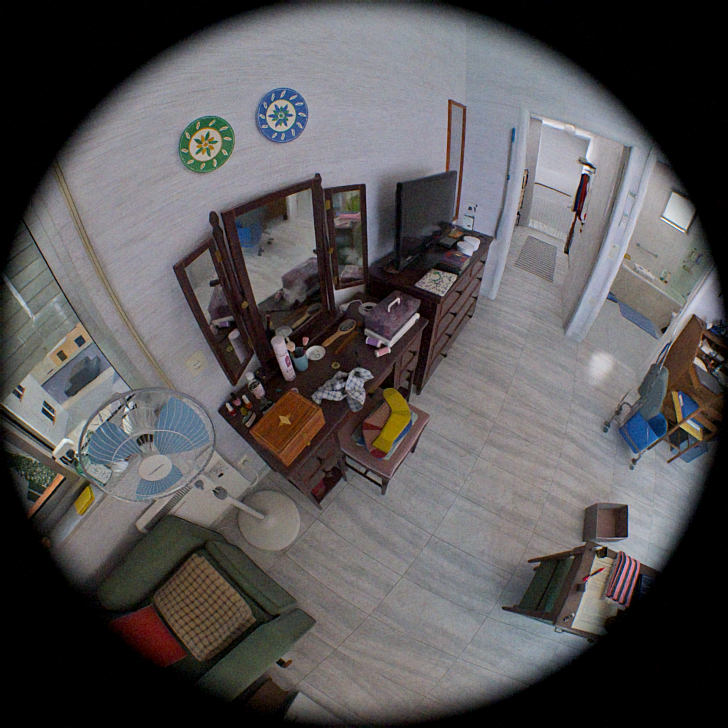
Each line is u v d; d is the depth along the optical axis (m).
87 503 0.520
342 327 1.344
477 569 1.137
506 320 2.514
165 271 0.657
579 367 2.063
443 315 1.556
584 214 2.222
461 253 1.554
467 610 0.967
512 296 2.796
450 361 2.185
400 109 1.052
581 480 1.378
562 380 1.982
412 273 1.490
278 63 0.489
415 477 1.576
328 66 0.616
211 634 0.570
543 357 2.169
